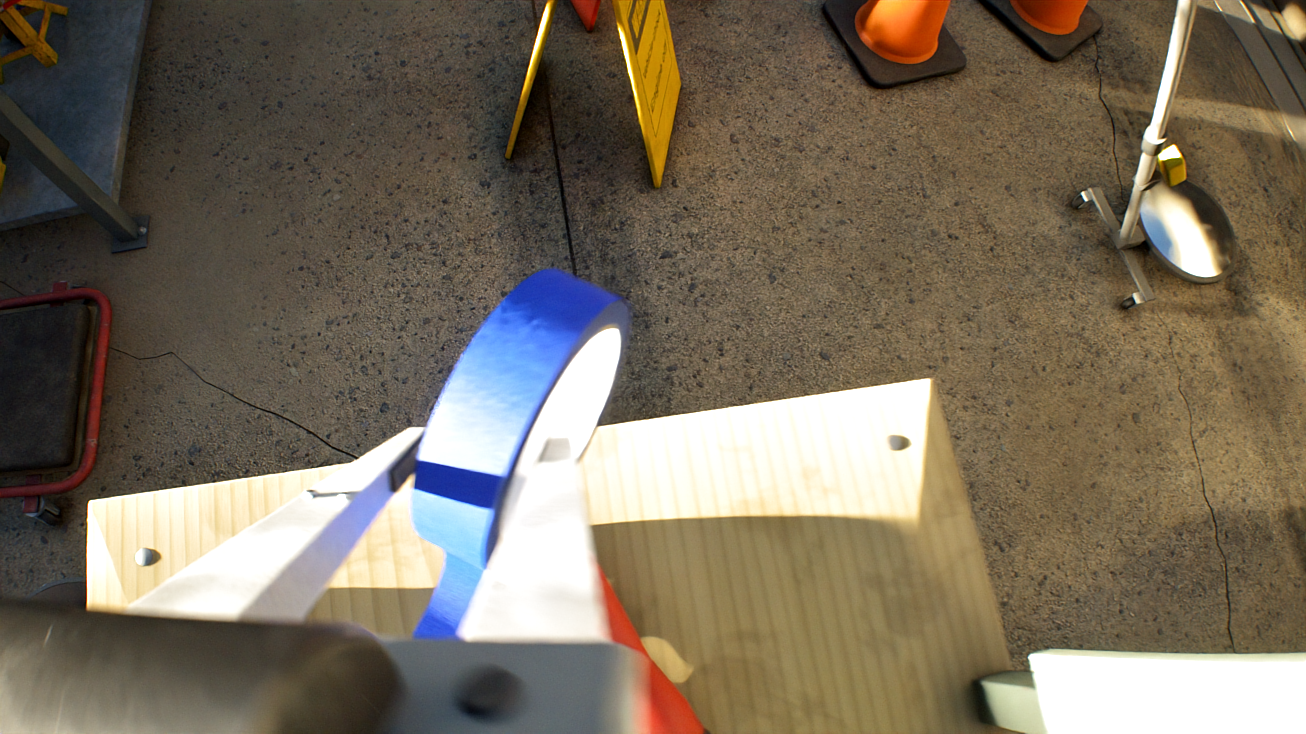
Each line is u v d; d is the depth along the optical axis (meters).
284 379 1.281
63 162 1.098
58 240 1.330
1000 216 1.515
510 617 0.107
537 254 1.397
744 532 0.460
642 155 1.486
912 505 0.474
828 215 1.477
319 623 0.056
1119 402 1.402
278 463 1.234
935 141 1.563
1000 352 1.413
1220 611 1.283
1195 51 1.768
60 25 1.377
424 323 1.335
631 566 0.447
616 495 0.460
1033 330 1.435
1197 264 1.424
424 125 1.469
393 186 1.419
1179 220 1.443
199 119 1.438
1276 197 1.631
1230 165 1.643
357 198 1.405
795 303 1.409
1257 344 1.481
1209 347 1.465
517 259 1.390
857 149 1.536
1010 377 1.398
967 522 0.473
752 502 0.466
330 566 0.140
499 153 1.461
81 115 1.306
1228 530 1.336
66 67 1.341
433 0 1.579
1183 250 1.426
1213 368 1.449
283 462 1.236
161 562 0.424
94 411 1.148
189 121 1.435
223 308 1.313
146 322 1.293
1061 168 1.575
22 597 1.121
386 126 1.462
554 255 1.399
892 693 0.436
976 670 0.444
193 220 1.365
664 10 1.326
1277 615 1.289
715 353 1.363
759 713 0.427
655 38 1.283
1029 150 1.582
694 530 0.457
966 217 1.506
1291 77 1.801
